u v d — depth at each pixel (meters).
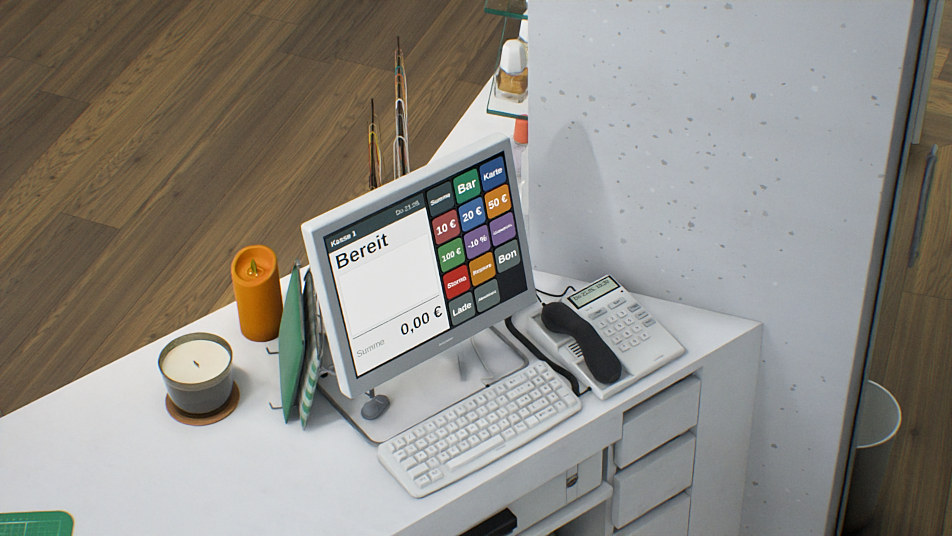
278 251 4.532
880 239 2.864
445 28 5.255
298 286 2.760
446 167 2.605
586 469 2.868
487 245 2.697
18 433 2.779
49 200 4.708
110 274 4.483
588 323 2.824
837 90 2.580
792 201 2.739
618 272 2.966
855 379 3.051
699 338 2.896
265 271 2.862
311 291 2.779
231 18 5.323
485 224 2.681
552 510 2.873
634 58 2.673
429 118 4.931
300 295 2.743
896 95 2.549
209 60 5.165
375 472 2.699
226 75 5.107
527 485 2.757
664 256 2.907
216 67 5.138
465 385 2.831
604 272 2.978
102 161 4.826
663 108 2.714
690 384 2.895
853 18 2.493
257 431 2.769
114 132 4.921
